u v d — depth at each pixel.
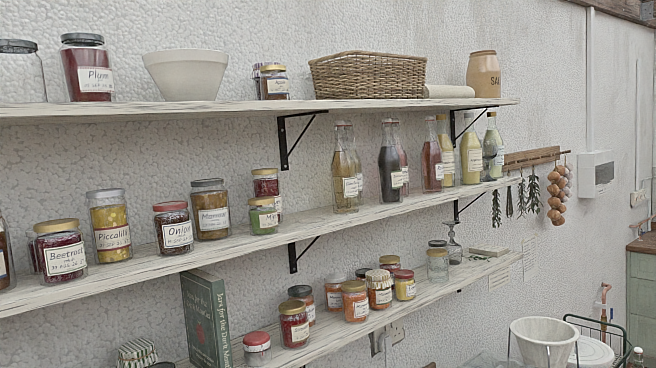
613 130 2.904
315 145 1.299
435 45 1.646
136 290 0.987
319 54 1.294
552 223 2.241
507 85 1.998
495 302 2.012
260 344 0.989
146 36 0.978
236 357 1.045
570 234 2.525
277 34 1.197
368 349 1.482
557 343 1.475
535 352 1.526
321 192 1.321
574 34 2.442
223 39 1.096
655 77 3.408
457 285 1.421
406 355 1.614
